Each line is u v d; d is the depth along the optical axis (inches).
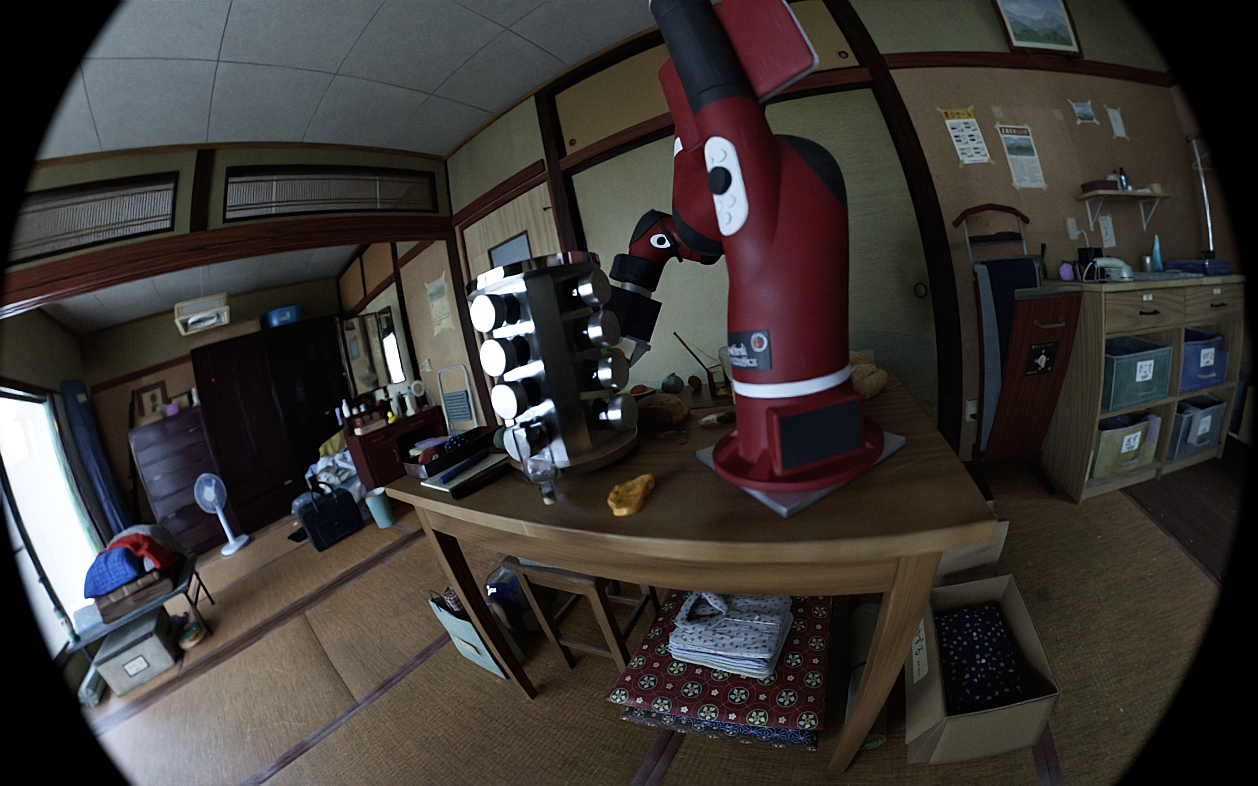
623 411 19.72
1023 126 23.59
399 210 72.68
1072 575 14.34
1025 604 12.35
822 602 27.50
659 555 12.40
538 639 38.76
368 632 38.71
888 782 10.43
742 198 12.30
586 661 34.24
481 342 92.04
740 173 12.11
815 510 11.16
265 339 91.66
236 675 20.68
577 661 34.38
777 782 14.82
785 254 11.95
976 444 39.48
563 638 32.24
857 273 50.14
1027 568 20.14
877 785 10.69
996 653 11.89
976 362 41.90
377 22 27.77
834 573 10.74
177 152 19.80
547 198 72.73
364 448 83.28
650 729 23.67
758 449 14.14
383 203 69.54
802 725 16.19
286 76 26.56
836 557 9.29
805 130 46.57
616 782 18.07
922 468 10.76
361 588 50.78
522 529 15.75
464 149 80.01
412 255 98.76
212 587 41.30
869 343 52.05
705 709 20.30
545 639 38.68
